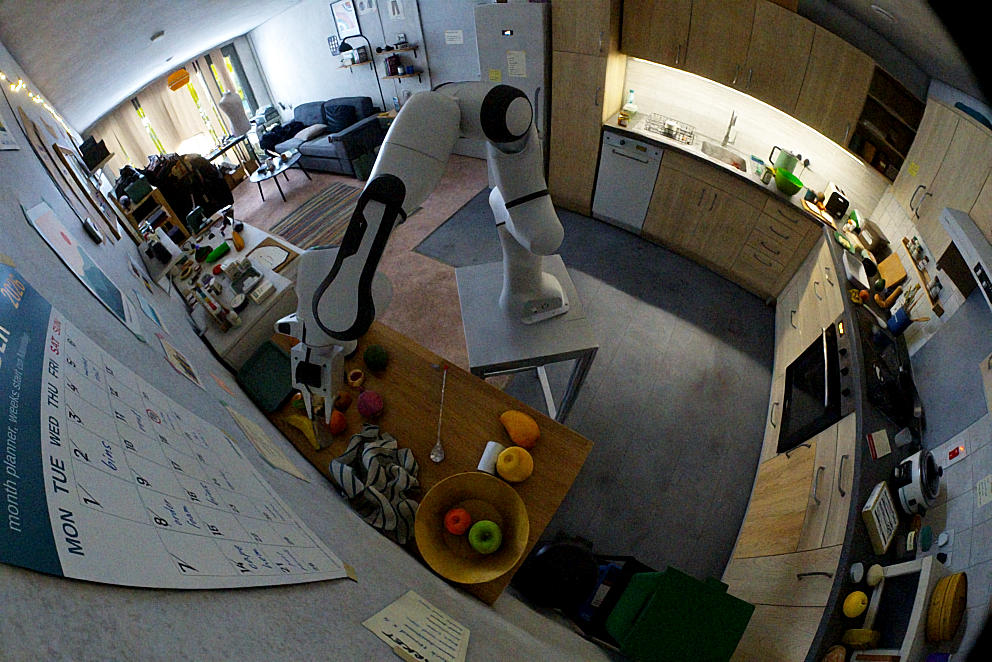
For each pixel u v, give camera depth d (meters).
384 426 0.870
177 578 0.111
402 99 3.208
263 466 0.457
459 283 1.129
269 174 3.216
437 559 0.641
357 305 0.461
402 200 0.435
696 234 2.027
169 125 3.045
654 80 1.696
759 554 0.916
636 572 0.896
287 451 0.722
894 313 0.732
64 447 0.096
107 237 0.605
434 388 0.915
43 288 0.149
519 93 0.411
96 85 0.920
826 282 1.143
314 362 0.604
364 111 3.208
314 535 0.355
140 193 1.545
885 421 0.567
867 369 0.687
